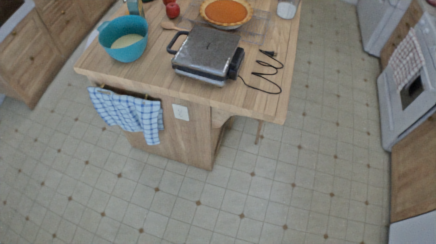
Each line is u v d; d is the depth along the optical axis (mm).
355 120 1932
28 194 1599
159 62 1002
